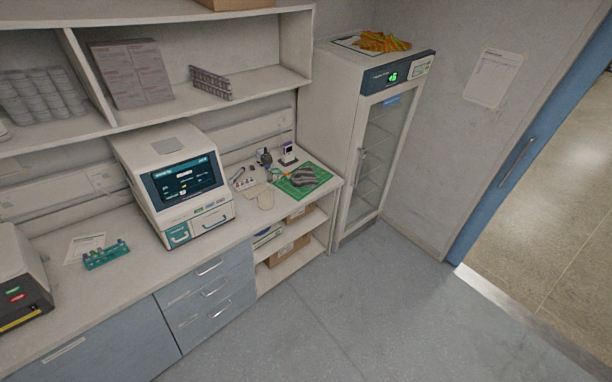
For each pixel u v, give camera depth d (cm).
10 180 136.0
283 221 220.0
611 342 227.8
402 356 205.8
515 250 280.3
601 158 400.5
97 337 135.1
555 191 346.9
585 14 145.2
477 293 244.7
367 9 214.0
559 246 288.0
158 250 149.9
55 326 123.8
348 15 205.3
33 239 152.3
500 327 226.7
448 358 207.8
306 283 238.8
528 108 171.8
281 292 232.0
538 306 241.8
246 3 130.2
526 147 179.9
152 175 128.0
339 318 220.3
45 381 130.8
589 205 333.0
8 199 135.4
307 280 240.8
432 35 193.9
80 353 134.1
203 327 185.7
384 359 203.5
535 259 274.7
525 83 168.6
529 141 177.8
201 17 119.7
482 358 210.2
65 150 141.3
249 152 208.6
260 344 204.7
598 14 142.1
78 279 137.8
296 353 202.0
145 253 148.4
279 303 225.6
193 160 136.9
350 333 213.4
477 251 275.8
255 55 174.8
